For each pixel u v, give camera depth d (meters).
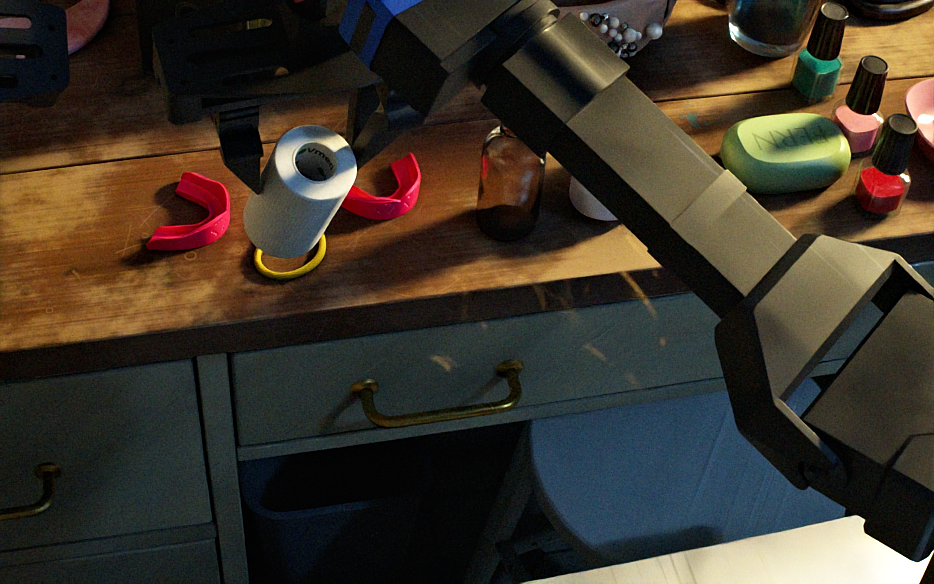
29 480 1.023
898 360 0.584
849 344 1.119
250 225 0.824
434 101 0.595
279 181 0.771
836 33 1.041
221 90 0.687
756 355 0.567
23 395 0.954
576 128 0.592
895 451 0.553
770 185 1.004
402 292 0.940
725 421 1.391
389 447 1.731
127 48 1.076
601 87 0.599
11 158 0.996
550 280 0.955
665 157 0.600
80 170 0.993
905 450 0.548
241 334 0.927
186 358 0.968
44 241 0.949
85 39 1.072
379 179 1.004
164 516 1.089
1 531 1.060
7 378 0.909
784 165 0.997
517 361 1.040
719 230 0.592
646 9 1.070
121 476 1.042
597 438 1.370
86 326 0.907
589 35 0.612
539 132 0.600
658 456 1.361
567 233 0.982
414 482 1.650
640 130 0.602
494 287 0.948
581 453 1.358
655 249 0.598
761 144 1.007
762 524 1.319
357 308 0.933
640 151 0.597
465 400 1.063
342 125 1.036
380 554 1.660
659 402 1.401
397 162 1.011
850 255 0.602
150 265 0.942
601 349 1.054
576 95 0.595
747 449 1.371
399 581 1.771
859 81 1.008
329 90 0.698
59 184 0.983
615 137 0.596
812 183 1.011
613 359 1.066
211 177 0.996
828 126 1.024
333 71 0.703
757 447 0.579
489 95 0.606
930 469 0.542
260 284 0.937
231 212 0.976
